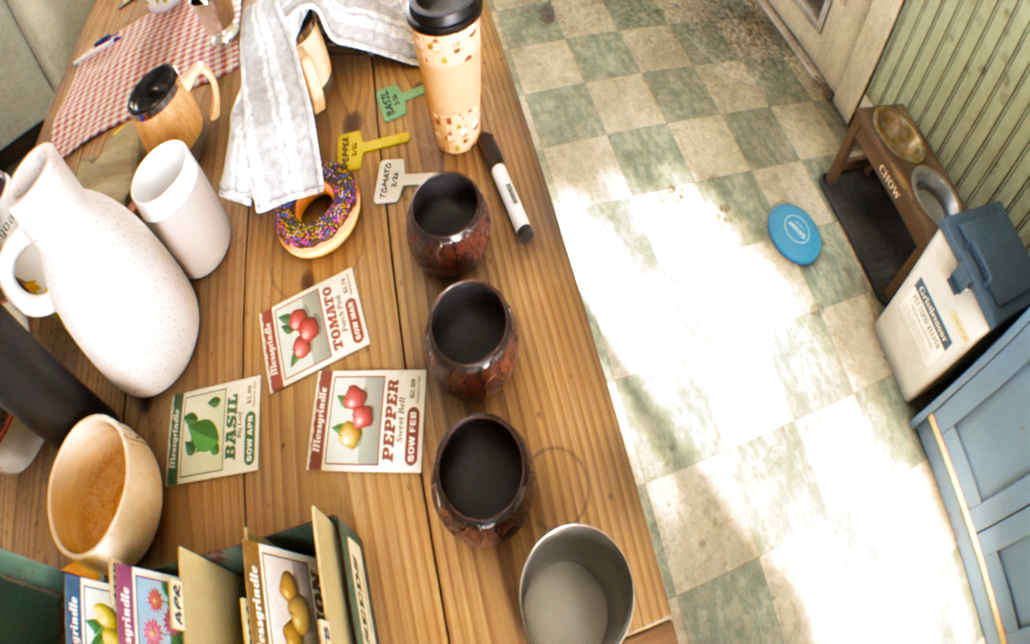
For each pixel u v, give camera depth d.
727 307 1.405
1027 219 1.030
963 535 1.071
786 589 1.101
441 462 0.437
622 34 1.897
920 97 1.348
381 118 0.641
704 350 1.353
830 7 1.664
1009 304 0.925
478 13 0.484
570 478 0.457
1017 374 0.860
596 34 1.894
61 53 1.665
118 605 0.299
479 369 0.437
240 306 0.532
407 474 0.459
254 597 0.313
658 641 0.400
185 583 0.322
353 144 0.619
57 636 0.325
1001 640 0.912
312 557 0.394
